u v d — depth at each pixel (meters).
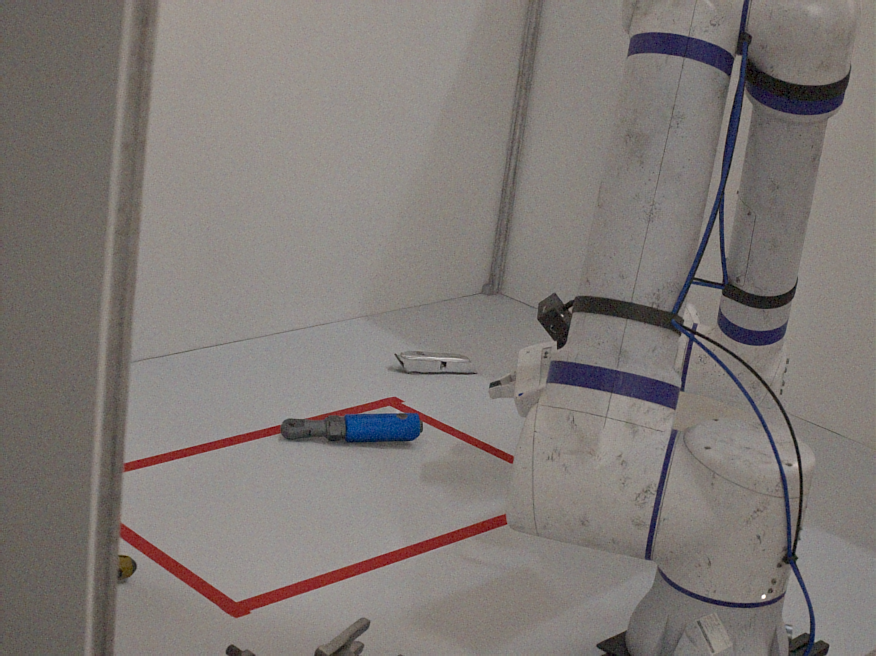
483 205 3.323
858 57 2.758
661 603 1.942
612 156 1.978
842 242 2.837
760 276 2.192
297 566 2.183
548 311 2.459
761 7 1.944
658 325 1.925
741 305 2.233
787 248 2.165
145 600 2.041
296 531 2.280
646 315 1.923
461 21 3.108
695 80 1.950
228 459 2.475
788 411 2.967
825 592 2.298
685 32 1.953
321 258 3.043
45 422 1.122
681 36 1.953
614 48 3.121
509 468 2.579
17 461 1.157
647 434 1.911
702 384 2.328
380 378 2.875
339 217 3.043
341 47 2.910
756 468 1.840
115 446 1.098
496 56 3.209
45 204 1.082
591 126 3.188
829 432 2.901
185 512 2.288
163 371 2.774
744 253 2.187
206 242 2.831
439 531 2.338
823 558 2.404
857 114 2.777
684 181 1.943
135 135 1.031
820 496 2.623
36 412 1.128
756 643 1.911
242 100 2.787
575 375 1.921
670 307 1.939
